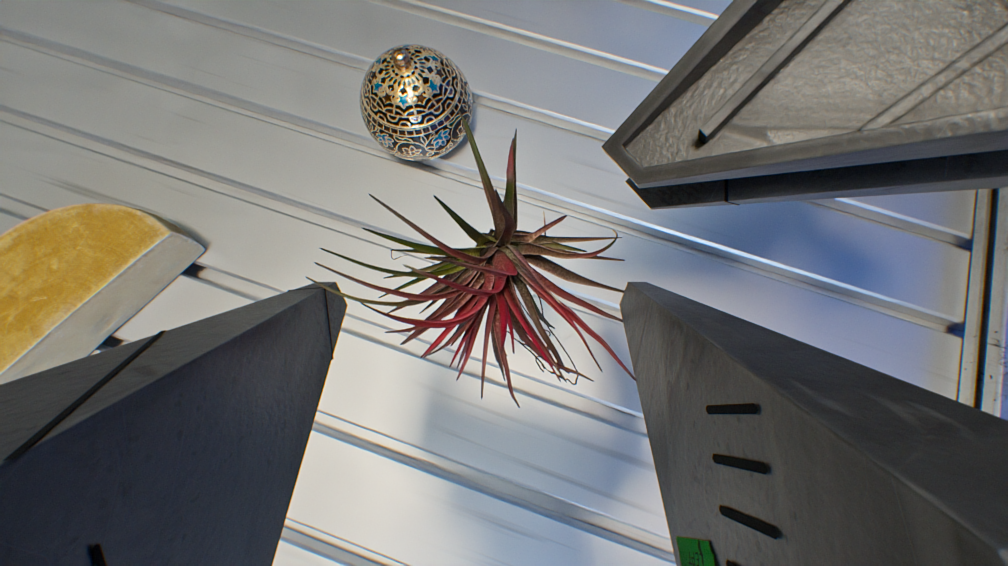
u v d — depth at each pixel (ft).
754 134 0.256
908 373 0.756
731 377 0.207
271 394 0.268
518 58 0.913
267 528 0.263
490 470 0.722
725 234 0.818
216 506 0.216
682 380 0.264
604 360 0.764
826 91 0.242
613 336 0.774
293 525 0.740
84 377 0.181
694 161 0.256
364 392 0.753
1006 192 0.774
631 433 0.735
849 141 0.214
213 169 0.856
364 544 0.697
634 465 0.723
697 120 0.268
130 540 0.166
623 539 0.713
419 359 0.766
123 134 0.875
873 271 0.800
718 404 0.220
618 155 0.280
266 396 0.263
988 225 0.791
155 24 0.939
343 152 0.863
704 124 0.249
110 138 0.873
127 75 0.955
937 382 0.752
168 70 0.911
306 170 0.854
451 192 0.841
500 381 0.795
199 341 0.224
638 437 0.733
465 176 0.885
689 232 0.820
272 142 0.869
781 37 0.248
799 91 0.246
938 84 0.209
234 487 0.231
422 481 0.719
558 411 0.744
